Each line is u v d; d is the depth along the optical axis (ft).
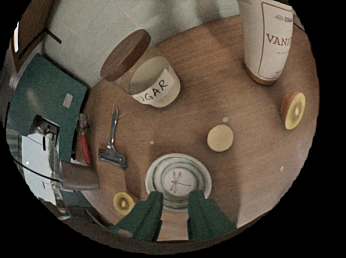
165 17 0.826
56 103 1.064
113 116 0.877
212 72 0.562
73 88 1.413
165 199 0.318
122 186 0.507
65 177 0.361
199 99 0.538
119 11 0.734
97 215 1.748
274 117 0.250
